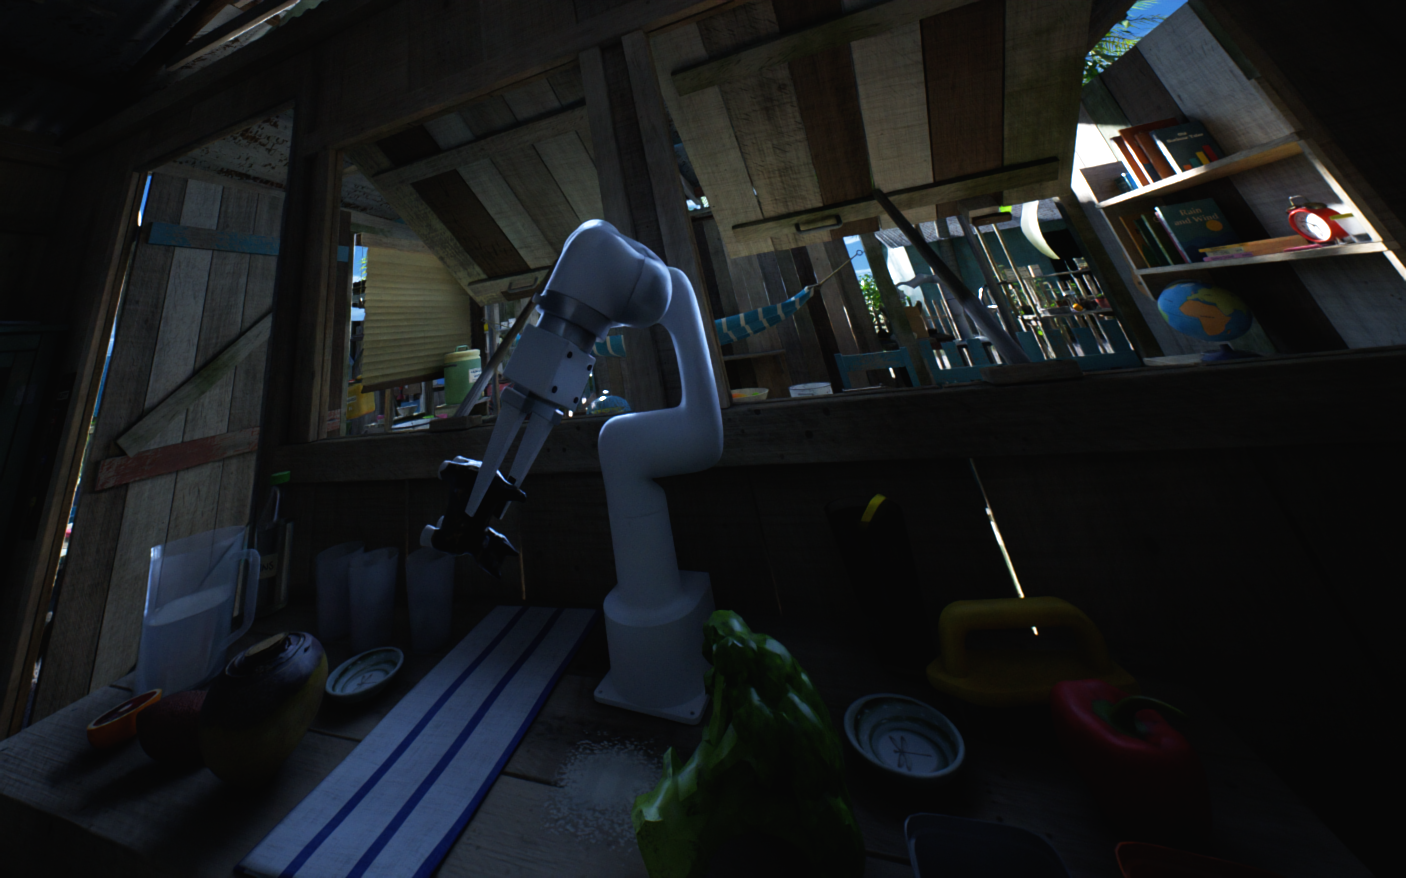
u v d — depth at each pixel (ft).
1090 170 7.512
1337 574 1.595
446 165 4.460
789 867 1.173
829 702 1.641
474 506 1.284
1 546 4.649
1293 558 1.644
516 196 4.676
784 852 1.207
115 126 6.298
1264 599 1.644
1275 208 5.502
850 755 1.440
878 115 3.648
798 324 14.435
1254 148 4.745
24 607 4.310
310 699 1.693
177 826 1.534
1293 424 1.657
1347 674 1.538
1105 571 1.809
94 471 4.840
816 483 2.254
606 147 3.172
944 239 37.425
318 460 3.377
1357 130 1.864
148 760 1.835
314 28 4.952
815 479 2.260
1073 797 1.237
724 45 3.481
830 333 14.022
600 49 3.486
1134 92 6.995
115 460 4.955
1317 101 1.932
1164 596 1.734
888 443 2.098
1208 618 1.681
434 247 5.294
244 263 6.710
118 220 5.707
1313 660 1.571
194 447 5.574
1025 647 1.757
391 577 3.000
